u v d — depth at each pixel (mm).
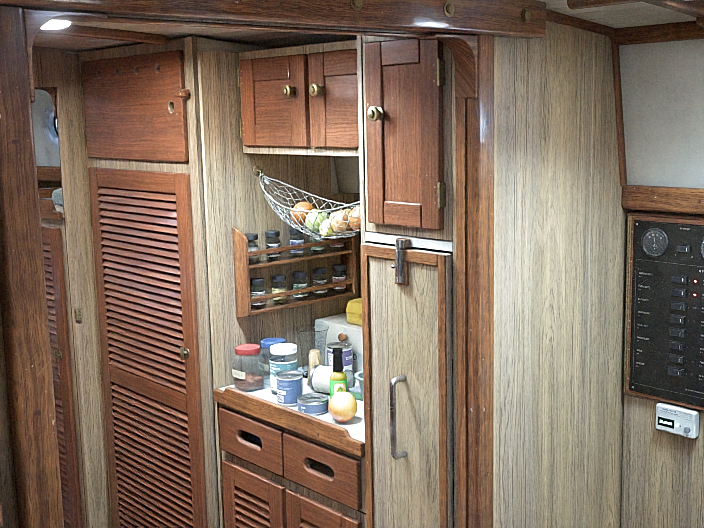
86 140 3063
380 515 2187
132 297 2975
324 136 2360
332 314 2968
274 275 2764
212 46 2602
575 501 2284
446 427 1982
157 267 2826
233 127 2632
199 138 2605
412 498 2096
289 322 2849
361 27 1596
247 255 2634
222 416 2661
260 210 2728
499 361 2017
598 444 2329
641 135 2218
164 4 1316
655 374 2283
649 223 2243
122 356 3085
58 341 3248
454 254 1925
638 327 2302
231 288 2687
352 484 2256
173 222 2724
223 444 2676
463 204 1881
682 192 2159
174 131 2649
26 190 1224
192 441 2794
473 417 1940
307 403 2423
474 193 1861
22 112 1209
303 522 2439
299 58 2394
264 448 2521
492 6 1800
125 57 2805
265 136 2544
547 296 2113
